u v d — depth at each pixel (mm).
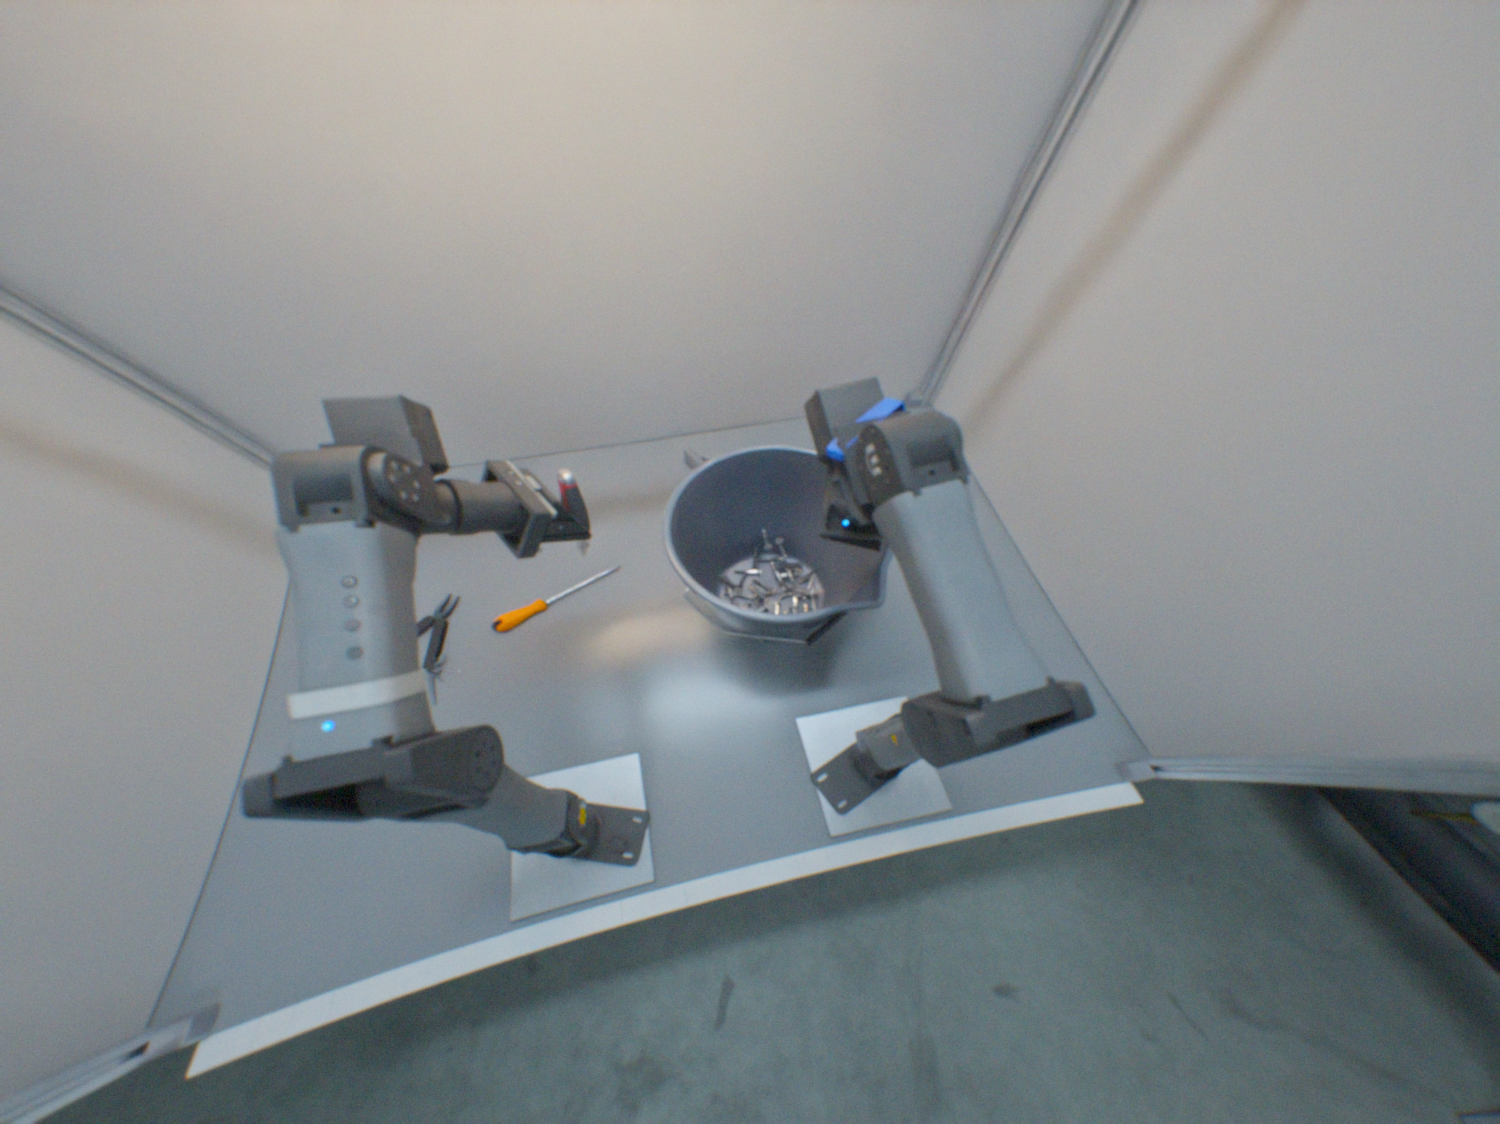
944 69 612
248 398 804
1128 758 754
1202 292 564
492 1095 1125
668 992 1188
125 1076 1168
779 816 710
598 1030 1161
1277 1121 1141
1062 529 808
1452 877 1023
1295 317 501
